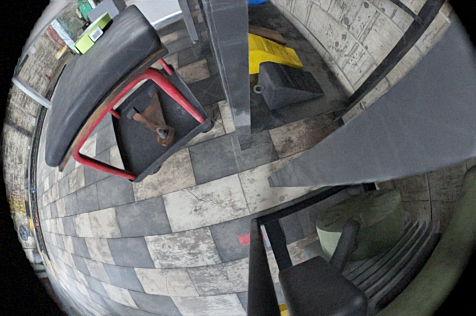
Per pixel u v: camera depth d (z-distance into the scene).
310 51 0.493
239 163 0.505
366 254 0.145
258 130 0.406
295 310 0.077
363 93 0.338
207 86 0.590
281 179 0.279
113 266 0.373
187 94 0.483
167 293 0.365
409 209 0.259
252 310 0.058
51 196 0.431
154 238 0.433
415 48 0.135
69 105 0.100
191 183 0.489
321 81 0.451
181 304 0.352
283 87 0.328
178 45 0.684
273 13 0.581
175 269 0.402
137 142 0.441
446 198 0.118
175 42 0.695
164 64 0.449
